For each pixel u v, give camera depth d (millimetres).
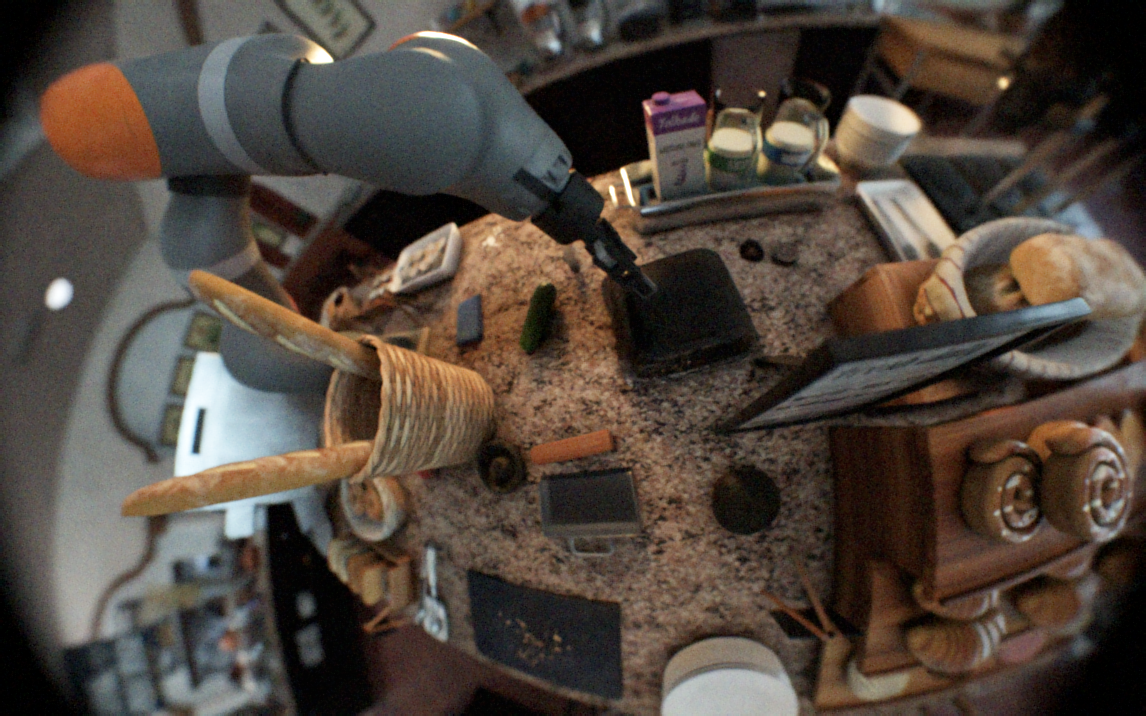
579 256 524
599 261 227
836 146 346
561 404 445
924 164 228
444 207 2105
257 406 424
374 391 420
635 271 237
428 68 85
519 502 419
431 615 395
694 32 718
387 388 268
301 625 1054
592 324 467
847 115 259
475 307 584
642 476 359
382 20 780
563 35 934
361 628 1472
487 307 584
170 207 109
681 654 219
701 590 265
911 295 165
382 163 117
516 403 481
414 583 440
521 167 167
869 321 218
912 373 107
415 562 463
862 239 296
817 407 200
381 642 1339
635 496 339
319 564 1672
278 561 1149
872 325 214
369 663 1302
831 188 288
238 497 128
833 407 208
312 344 256
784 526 251
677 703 161
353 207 1757
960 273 96
